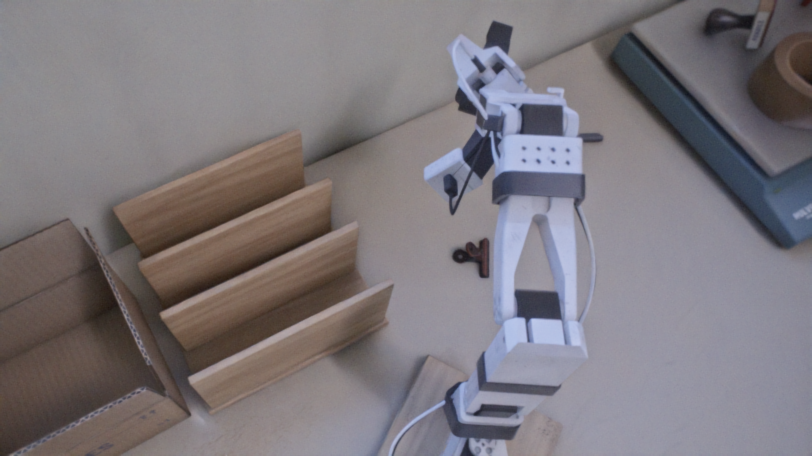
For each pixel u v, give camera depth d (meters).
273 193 0.710
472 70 0.511
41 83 0.495
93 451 0.565
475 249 0.697
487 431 0.526
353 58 0.661
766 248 0.719
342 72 0.672
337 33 0.615
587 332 0.677
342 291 0.682
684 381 0.655
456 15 0.684
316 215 0.656
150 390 0.485
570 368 0.403
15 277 0.549
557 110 0.421
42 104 0.513
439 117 0.794
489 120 0.425
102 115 0.556
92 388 0.647
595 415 0.641
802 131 0.700
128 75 0.531
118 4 0.468
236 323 0.650
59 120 0.537
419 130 0.786
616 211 0.738
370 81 0.711
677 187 0.752
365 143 0.778
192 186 0.620
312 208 0.637
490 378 0.429
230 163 0.619
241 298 0.599
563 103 0.447
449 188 0.480
